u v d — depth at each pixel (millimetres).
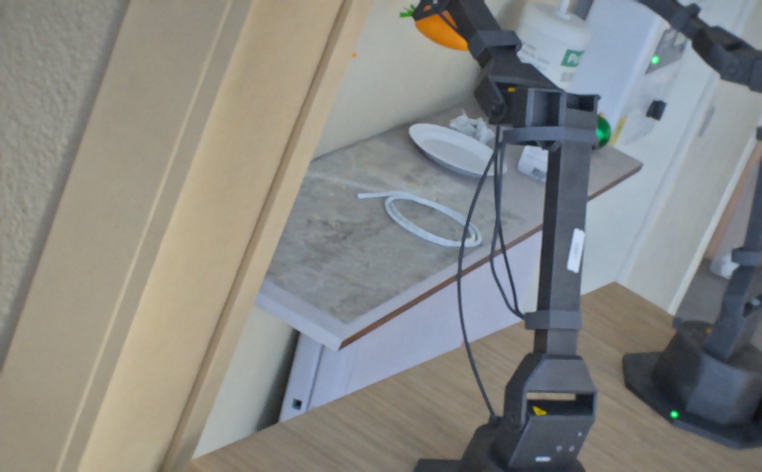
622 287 2741
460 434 2134
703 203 4454
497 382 2294
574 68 3161
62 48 1659
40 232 1703
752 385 2404
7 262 1724
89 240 1678
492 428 1979
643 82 3598
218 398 2856
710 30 2362
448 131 2999
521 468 1923
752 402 2425
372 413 2100
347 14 1748
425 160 2888
